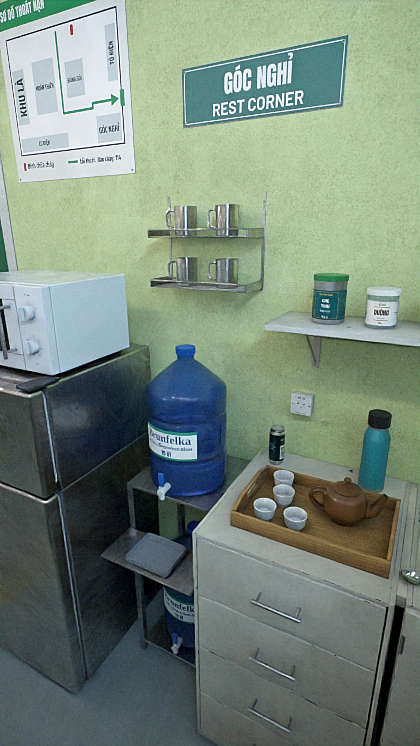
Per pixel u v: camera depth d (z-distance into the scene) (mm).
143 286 1590
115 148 1472
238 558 1056
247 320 1428
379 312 1083
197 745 1376
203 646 1221
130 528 1496
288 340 1380
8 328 1233
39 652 1519
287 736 1163
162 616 1765
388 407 1290
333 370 1338
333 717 1061
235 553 1056
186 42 1258
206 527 1125
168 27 1270
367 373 1290
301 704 1101
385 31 1029
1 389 1166
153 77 1337
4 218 1825
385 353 1248
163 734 1406
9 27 1533
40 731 1417
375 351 1260
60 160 1599
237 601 1102
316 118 1154
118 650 1689
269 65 1168
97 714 1466
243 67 1201
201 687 1282
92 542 1439
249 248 1351
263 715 1135
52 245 1747
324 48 1096
